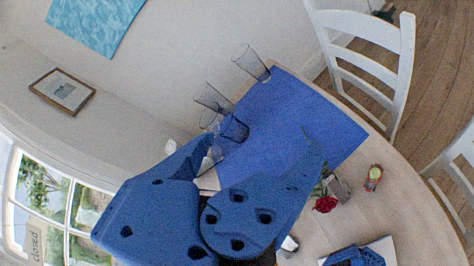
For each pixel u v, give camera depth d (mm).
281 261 270
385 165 212
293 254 236
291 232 291
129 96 912
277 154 408
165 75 928
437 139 431
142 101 975
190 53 895
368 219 196
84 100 579
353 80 479
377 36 232
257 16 855
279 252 238
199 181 611
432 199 114
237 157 511
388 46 219
